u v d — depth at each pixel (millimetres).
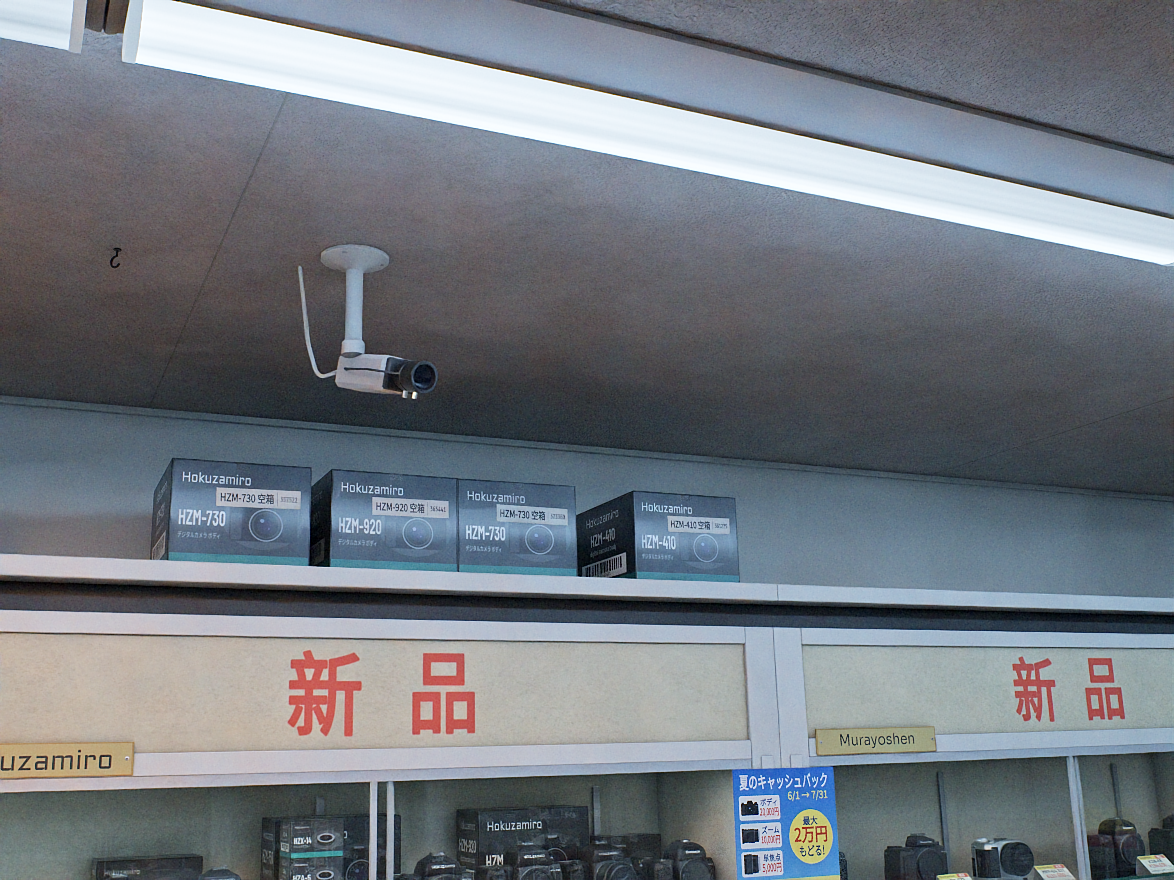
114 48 1145
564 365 2117
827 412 2458
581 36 1121
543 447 2623
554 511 2154
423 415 2398
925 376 2238
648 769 2067
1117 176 1411
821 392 2320
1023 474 3075
